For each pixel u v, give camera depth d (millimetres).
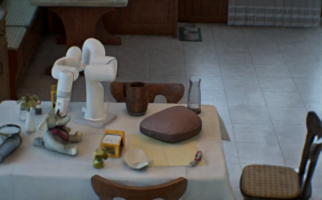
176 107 4005
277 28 8120
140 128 3936
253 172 4192
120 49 7393
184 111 3960
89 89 4046
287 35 7909
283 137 5675
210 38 7756
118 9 7666
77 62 4113
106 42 7498
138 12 7684
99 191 3464
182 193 3477
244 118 5975
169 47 7475
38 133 3984
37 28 7308
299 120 5960
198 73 6847
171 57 7214
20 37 6220
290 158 5364
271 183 4077
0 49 5515
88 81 4023
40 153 3779
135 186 3410
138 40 7650
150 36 7773
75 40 6590
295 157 5379
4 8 6957
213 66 7018
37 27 7306
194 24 8176
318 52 7446
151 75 6778
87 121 4101
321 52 7448
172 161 3731
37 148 3827
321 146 3843
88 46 4254
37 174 3587
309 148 4164
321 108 6184
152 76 6756
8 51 5938
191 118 3924
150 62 7079
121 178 3588
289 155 5407
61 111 3936
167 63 7064
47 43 7520
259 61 7168
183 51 7376
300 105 6232
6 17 6700
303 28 8147
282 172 4208
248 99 6325
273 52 7410
